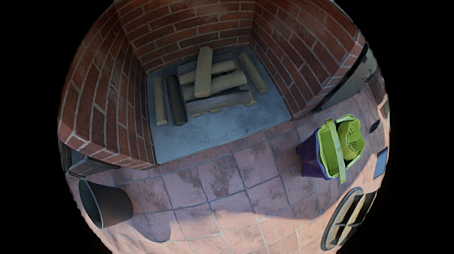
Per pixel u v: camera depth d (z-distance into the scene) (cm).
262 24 65.3
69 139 15.3
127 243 50.2
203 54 68.8
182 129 74.3
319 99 58.3
